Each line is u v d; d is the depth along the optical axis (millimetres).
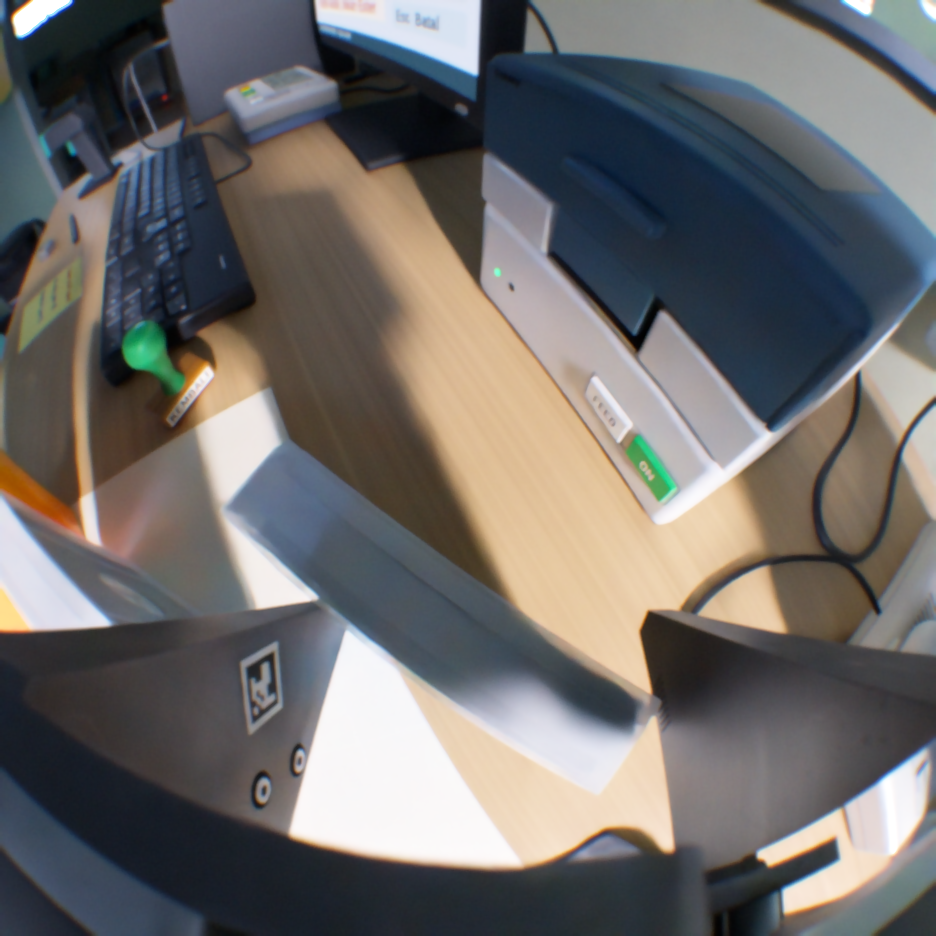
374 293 287
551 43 297
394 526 106
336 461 236
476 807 164
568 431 245
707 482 167
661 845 151
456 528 222
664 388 166
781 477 236
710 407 146
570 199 159
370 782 168
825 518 225
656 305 188
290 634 83
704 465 163
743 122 122
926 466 249
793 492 232
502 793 168
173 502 222
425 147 360
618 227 144
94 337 280
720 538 220
